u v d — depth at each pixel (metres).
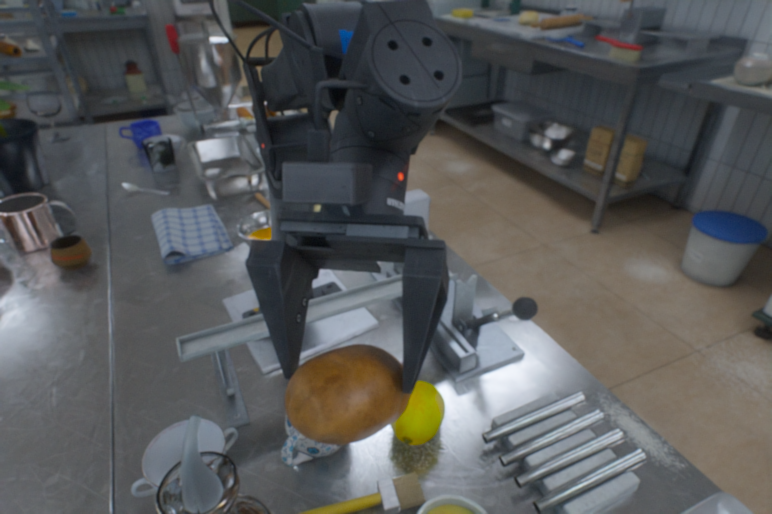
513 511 0.612
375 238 0.320
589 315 2.228
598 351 2.039
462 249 2.702
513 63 3.083
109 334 0.893
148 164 1.545
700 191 2.939
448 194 3.272
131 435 0.712
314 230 0.336
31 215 1.089
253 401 0.759
